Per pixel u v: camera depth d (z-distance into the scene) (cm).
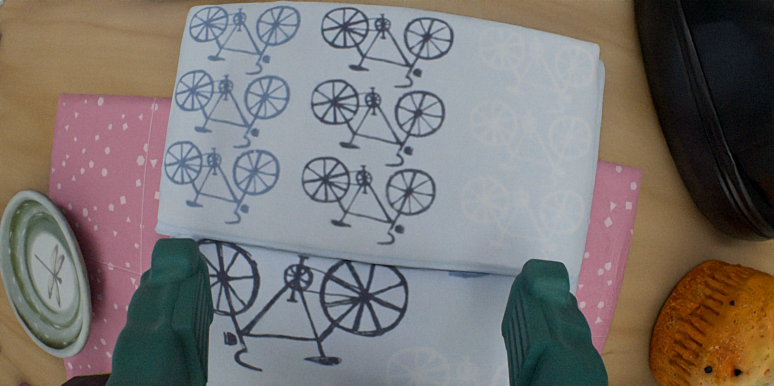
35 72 15.5
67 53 15.6
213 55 14.3
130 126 16.0
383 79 14.7
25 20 15.2
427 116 14.8
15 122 15.7
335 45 14.5
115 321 16.6
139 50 15.8
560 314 10.6
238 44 14.5
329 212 15.0
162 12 15.7
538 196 15.0
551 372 8.3
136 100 15.9
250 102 14.8
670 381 15.1
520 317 10.8
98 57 15.7
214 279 15.7
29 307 15.0
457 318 15.9
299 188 14.9
